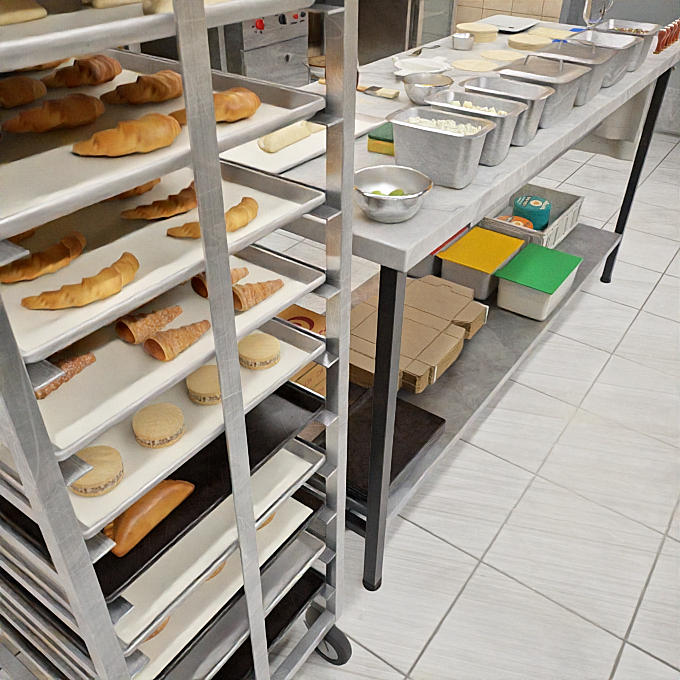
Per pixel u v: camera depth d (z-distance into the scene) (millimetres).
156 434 749
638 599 1499
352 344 1799
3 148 620
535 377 2148
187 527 787
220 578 999
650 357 2247
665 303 2529
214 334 674
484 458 1849
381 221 1004
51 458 552
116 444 767
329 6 661
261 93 757
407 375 1713
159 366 710
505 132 1169
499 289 2167
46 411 649
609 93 1621
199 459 902
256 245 908
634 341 2321
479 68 1790
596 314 2457
